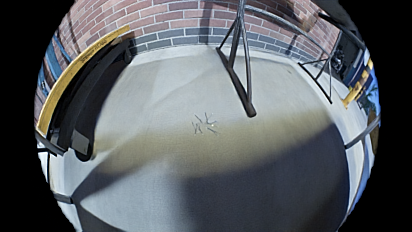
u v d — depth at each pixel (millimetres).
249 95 357
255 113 348
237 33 342
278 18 258
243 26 288
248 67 331
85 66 218
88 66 223
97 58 271
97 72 279
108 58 340
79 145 170
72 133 144
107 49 352
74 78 163
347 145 230
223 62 559
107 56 328
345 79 1486
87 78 220
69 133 128
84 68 202
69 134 127
